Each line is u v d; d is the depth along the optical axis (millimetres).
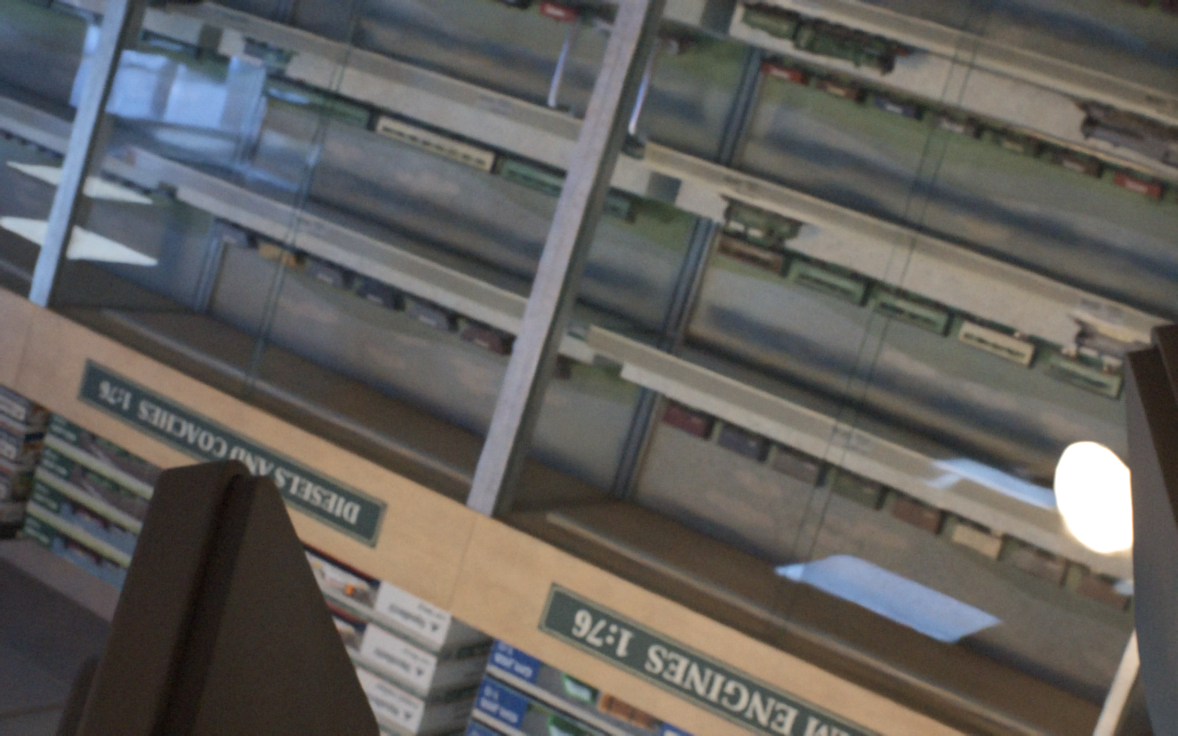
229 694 116
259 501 126
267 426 2753
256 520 125
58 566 3550
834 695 2313
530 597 2530
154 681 111
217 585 119
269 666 123
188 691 112
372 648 2738
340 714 136
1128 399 120
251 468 2768
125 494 2980
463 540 2583
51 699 3049
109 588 3483
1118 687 2135
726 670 2386
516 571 2541
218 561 121
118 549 2987
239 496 126
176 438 2841
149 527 123
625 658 2458
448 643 2694
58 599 3514
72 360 2953
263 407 2785
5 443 3122
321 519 2703
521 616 2537
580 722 2589
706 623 2401
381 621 2731
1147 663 129
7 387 3119
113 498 2994
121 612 117
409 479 2633
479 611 2570
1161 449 109
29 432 3110
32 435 3119
